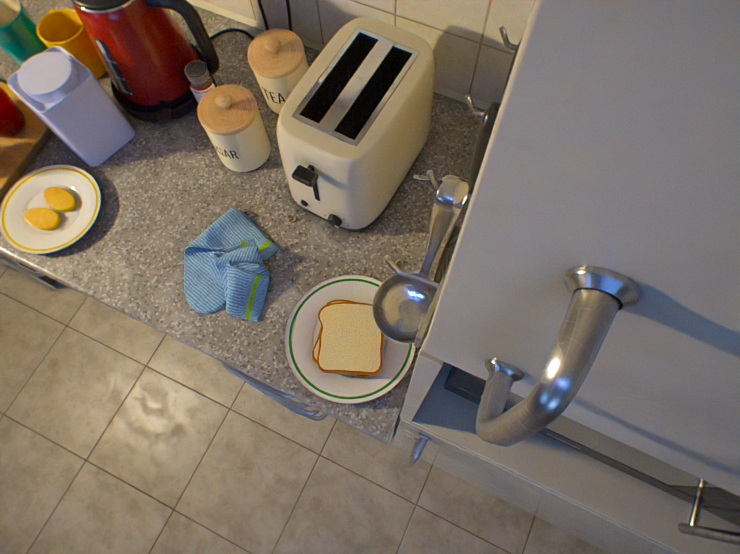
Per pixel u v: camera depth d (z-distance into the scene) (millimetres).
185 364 1694
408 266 818
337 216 801
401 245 831
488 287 186
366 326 750
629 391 216
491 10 749
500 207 137
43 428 1634
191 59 898
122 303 809
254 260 797
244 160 855
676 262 124
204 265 823
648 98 87
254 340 782
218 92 807
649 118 91
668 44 78
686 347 159
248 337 784
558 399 145
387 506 1526
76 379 1687
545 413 149
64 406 1657
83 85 783
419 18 819
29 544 1517
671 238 117
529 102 100
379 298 620
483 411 248
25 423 1641
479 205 140
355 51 762
